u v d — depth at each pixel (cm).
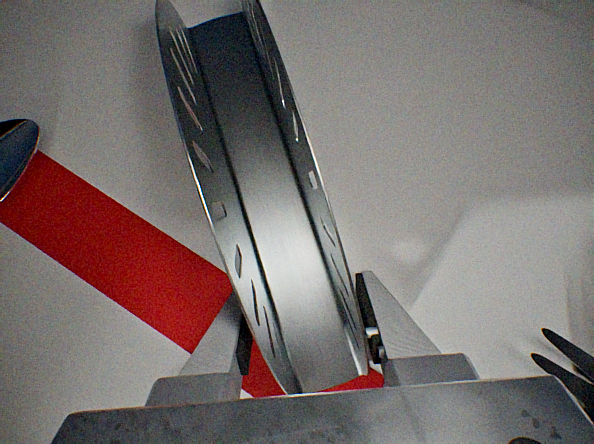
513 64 15.1
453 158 14.6
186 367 8.7
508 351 13.5
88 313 14.1
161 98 15.3
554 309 13.7
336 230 7.9
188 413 5.9
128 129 15.1
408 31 15.4
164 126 15.1
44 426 13.6
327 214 8.3
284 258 13.9
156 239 14.4
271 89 13.2
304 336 13.5
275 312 13.6
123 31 15.7
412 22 15.4
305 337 13.5
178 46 11.1
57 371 13.8
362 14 15.5
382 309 9.8
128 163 14.9
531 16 15.3
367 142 14.8
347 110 15.0
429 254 14.1
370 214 14.4
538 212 14.2
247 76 14.9
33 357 13.9
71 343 14.0
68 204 14.7
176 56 10.1
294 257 13.9
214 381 8.0
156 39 15.6
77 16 15.9
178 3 15.8
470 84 15.0
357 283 11.2
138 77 15.4
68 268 14.4
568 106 14.7
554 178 14.4
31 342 14.0
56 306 14.2
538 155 14.5
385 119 14.9
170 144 15.0
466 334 13.6
